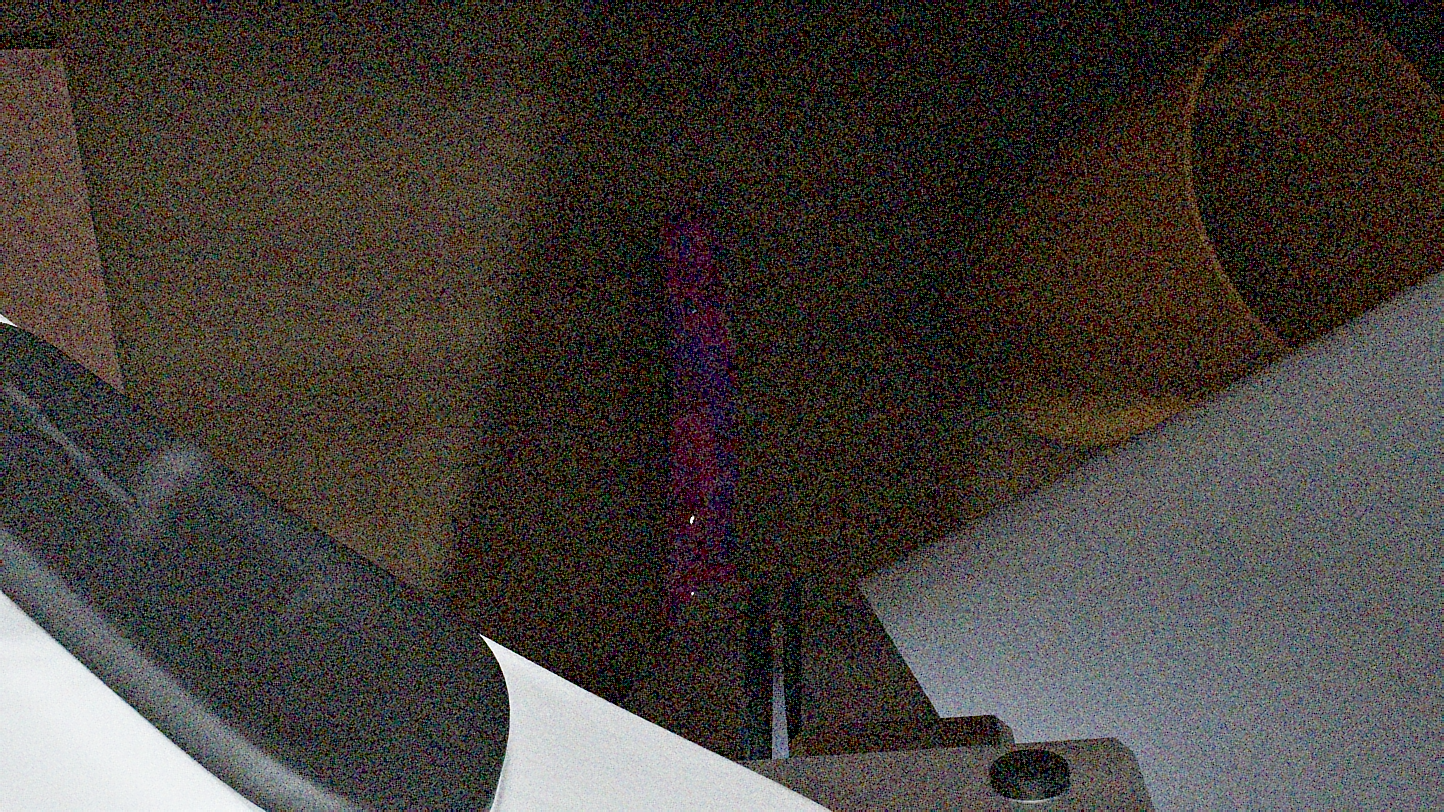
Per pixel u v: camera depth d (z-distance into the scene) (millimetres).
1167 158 436
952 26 526
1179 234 434
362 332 439
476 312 451
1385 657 342
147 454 101
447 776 91
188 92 432
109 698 83
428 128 455
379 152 449
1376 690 343
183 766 83
